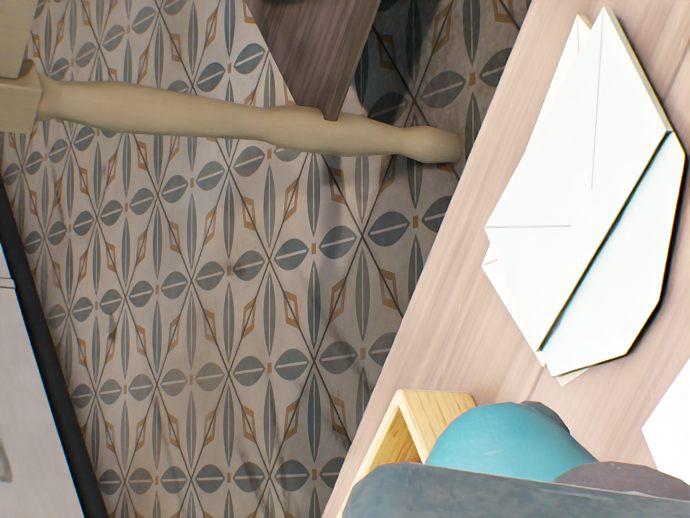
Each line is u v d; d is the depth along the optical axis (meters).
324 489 2.610
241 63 2.906
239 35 2.917
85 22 3.509
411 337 0.756
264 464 2.774
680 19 0.615
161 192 3.153
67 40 3.589
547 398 0.672
